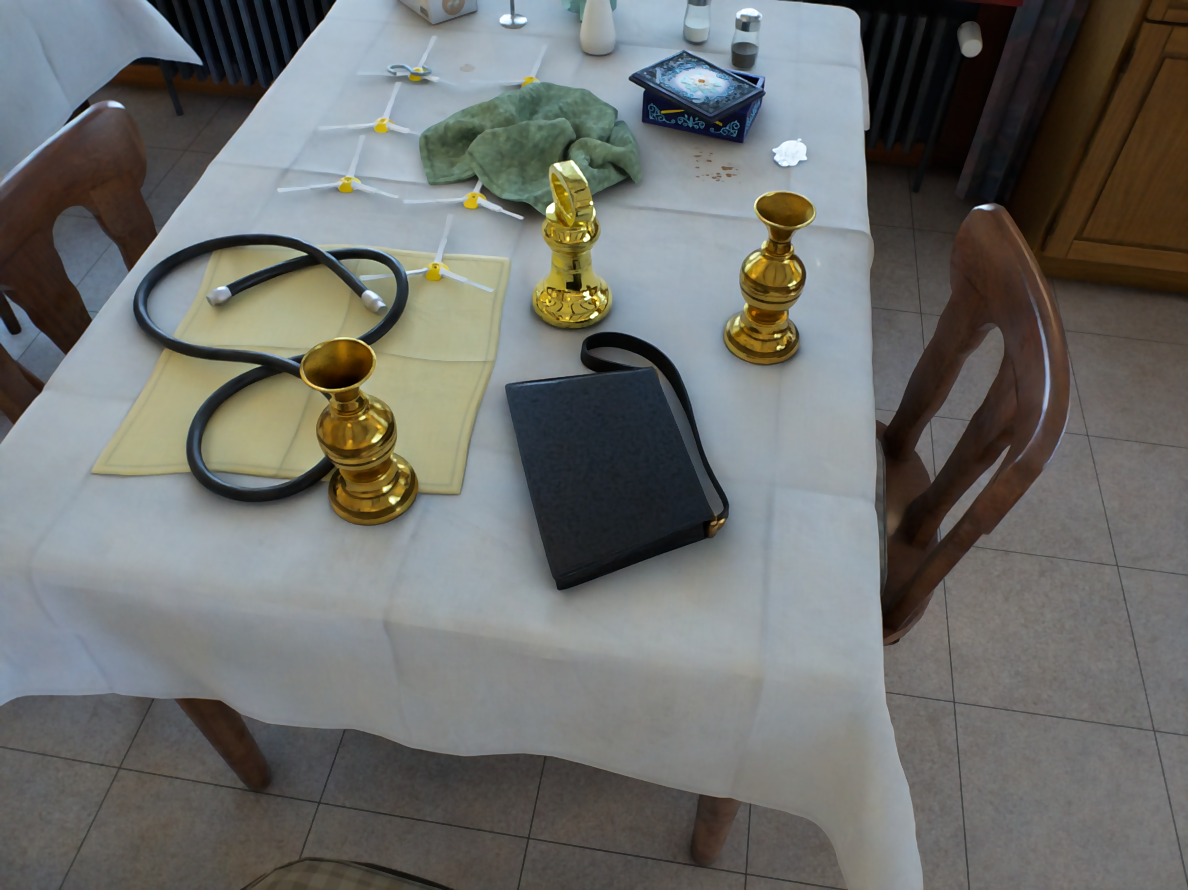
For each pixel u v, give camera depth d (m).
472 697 0.902
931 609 1.713
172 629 0.900
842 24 1.573
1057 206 2.152
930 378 1.256
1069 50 2.171
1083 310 2.258
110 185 1.266
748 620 0.835
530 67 1.457
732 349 1.052
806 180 1.275
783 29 1.557
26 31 1.634
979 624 1.695
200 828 1.434
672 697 0.842
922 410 1.278
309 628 0.856
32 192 1.177
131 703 1.562
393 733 0.982
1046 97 2.258
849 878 0.923
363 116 1.356
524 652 0.828
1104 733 1.565
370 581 0.853
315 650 0.891
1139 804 1.488
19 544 0.869
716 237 1.190
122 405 0.985
